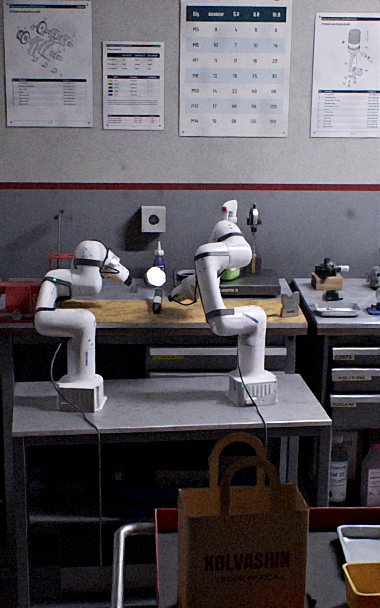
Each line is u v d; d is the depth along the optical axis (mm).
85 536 3474
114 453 4258
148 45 3827
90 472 4127
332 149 3956
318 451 3205
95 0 3782
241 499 1961
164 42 3829
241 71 3864
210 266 3219
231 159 3953
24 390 3383
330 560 2158
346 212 4023
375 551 2193
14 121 3884
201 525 1846
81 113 3885
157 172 3957
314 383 3837
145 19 3805
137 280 4024
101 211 3989
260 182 3980
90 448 4249
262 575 1889
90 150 3926
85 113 3885
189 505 1950
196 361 3570
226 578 1881
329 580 2083
